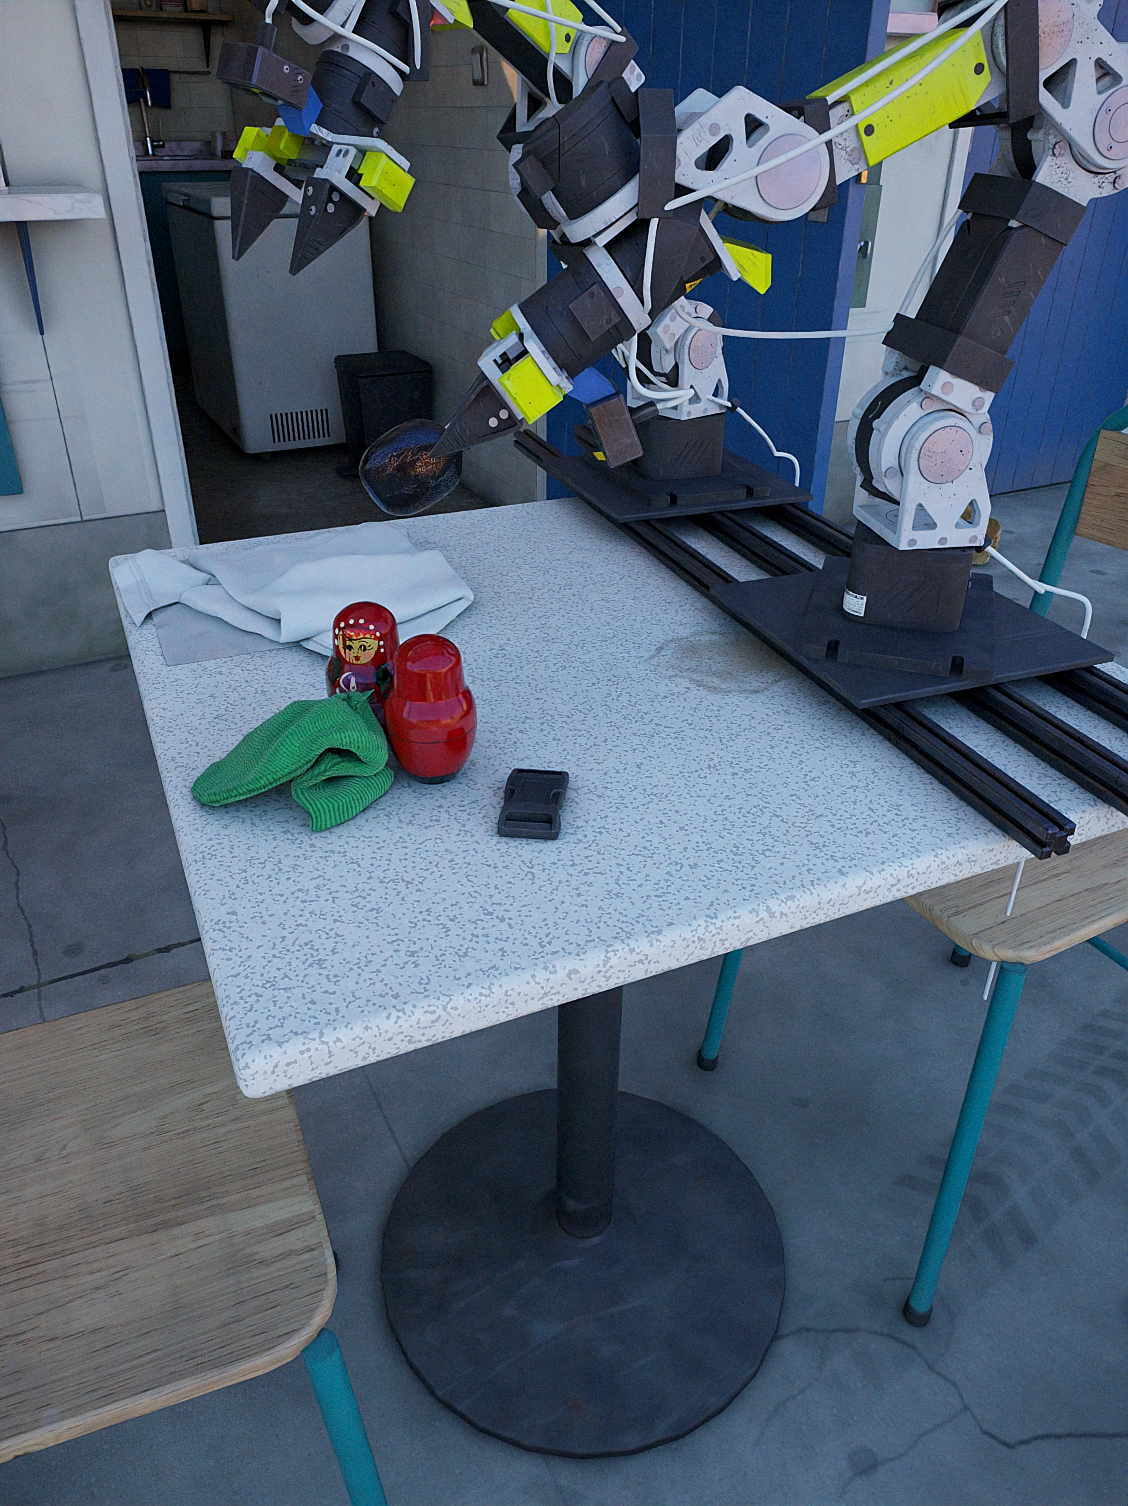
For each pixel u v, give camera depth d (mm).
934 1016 1516
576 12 801
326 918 534
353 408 3597
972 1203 1255
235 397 3766
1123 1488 995
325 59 729
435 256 3446
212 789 616
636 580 926
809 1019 1509
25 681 2380
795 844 592
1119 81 604
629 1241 1163
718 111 574
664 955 528
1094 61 595
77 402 2229
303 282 3654
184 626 833
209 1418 1041
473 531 1032
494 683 756
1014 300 661
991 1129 1347
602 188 596
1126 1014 1523
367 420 3548
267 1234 703
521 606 875
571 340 637
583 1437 1012
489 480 3461
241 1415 1044
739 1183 1254
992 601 800
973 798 620
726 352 2117
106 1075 817
